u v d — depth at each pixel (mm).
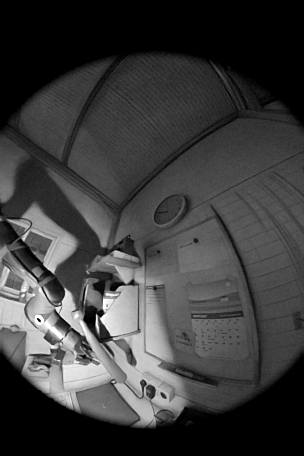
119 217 1615
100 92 395
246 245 279
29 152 613
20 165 534
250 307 190
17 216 530
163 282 475
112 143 940
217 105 459
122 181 1414
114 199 1710
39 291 150
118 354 452
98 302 544
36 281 147
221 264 316
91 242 1194
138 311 518
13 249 119
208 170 552
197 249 415
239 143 408
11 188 468
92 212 1359
